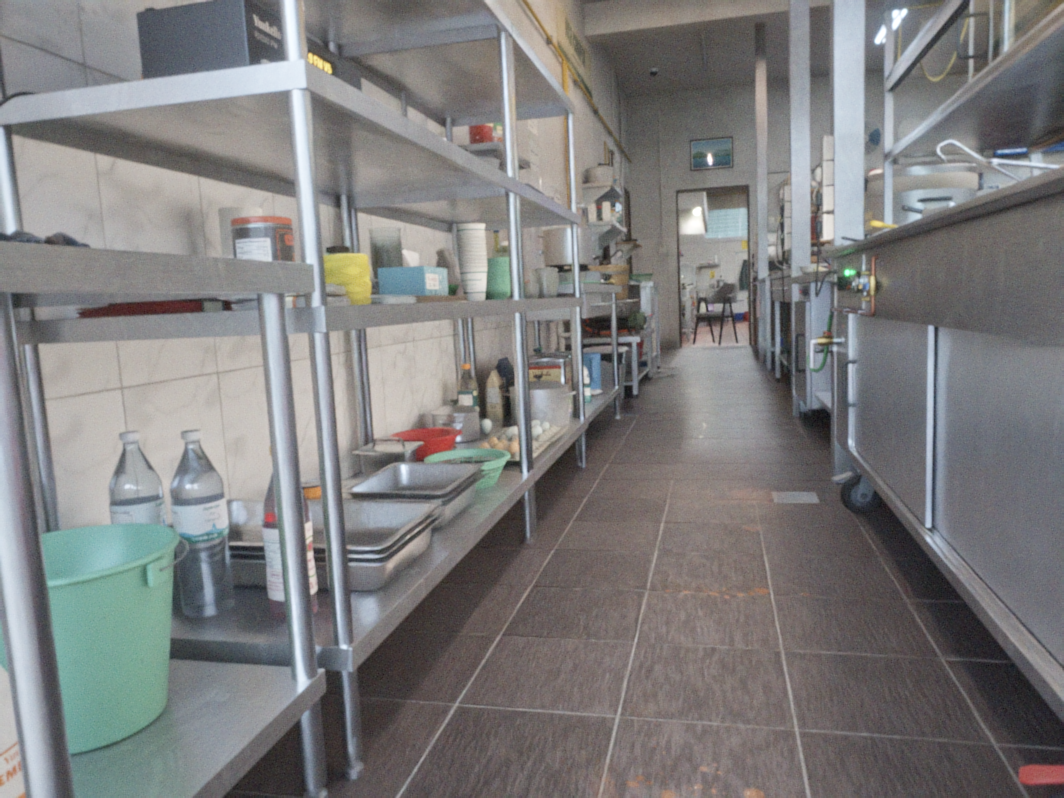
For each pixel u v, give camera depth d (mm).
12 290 629
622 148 9575
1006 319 1154
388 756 1285
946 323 1456
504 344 4257
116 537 1147
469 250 2170
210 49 1250
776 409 4805
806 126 4295
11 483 664
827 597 1860
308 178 1114
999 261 1177
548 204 2661
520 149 4692
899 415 1914
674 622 1756
